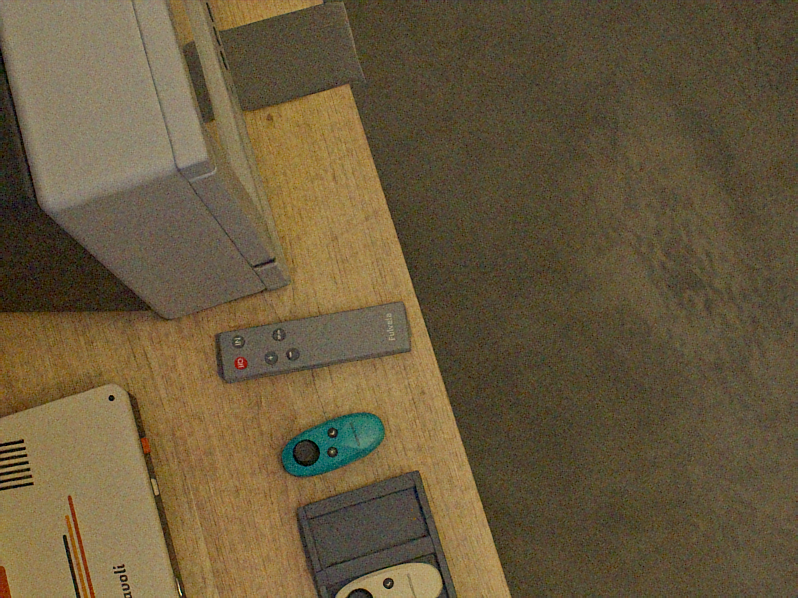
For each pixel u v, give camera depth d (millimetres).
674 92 2093
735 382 1977
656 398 1982
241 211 1061
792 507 1927
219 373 1266
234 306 1281
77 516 1197
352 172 1302
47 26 983
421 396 1243
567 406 1992
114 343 1283
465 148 2103
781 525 1922
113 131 959
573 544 1943
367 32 2166
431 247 2070
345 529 1214
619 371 1997
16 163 975
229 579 1220
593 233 2051
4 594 1168
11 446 1218
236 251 1146
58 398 1275
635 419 1978
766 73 2086
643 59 2111
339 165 1305
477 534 1208
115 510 1195
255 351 1249
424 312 2046
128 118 960
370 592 1180
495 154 2096
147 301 1200
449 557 1206
